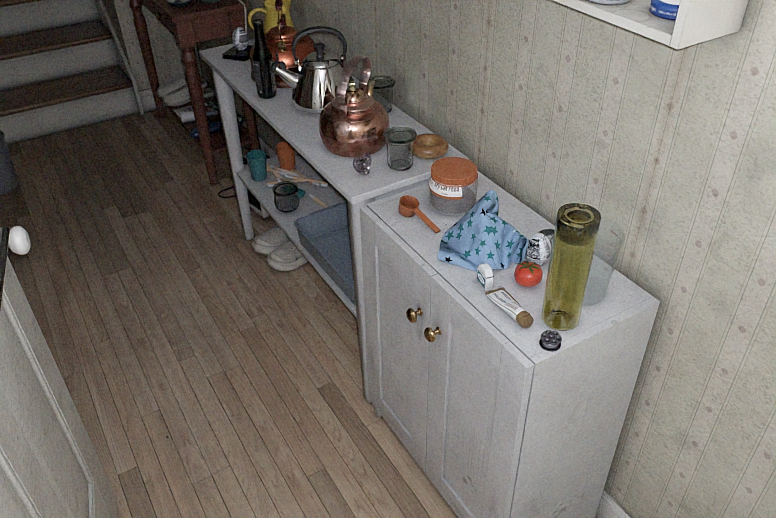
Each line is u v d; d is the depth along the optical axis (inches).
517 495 59.20
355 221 68.70
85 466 64.48
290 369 90.50
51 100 140.09
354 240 70.70
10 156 125.92
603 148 54.60
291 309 99.78
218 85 96.16
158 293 103.13
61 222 118.47
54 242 113.86
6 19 146.50
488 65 63.79
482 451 60.30
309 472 77.99
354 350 93.06
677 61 46.04
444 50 69.14
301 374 89.77
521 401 50.89
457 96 69.85
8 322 51.87
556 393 52.94
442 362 60.61
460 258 57.59
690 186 48.51
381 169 69.00
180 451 80.56
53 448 55.58
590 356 52.65
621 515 68.65
